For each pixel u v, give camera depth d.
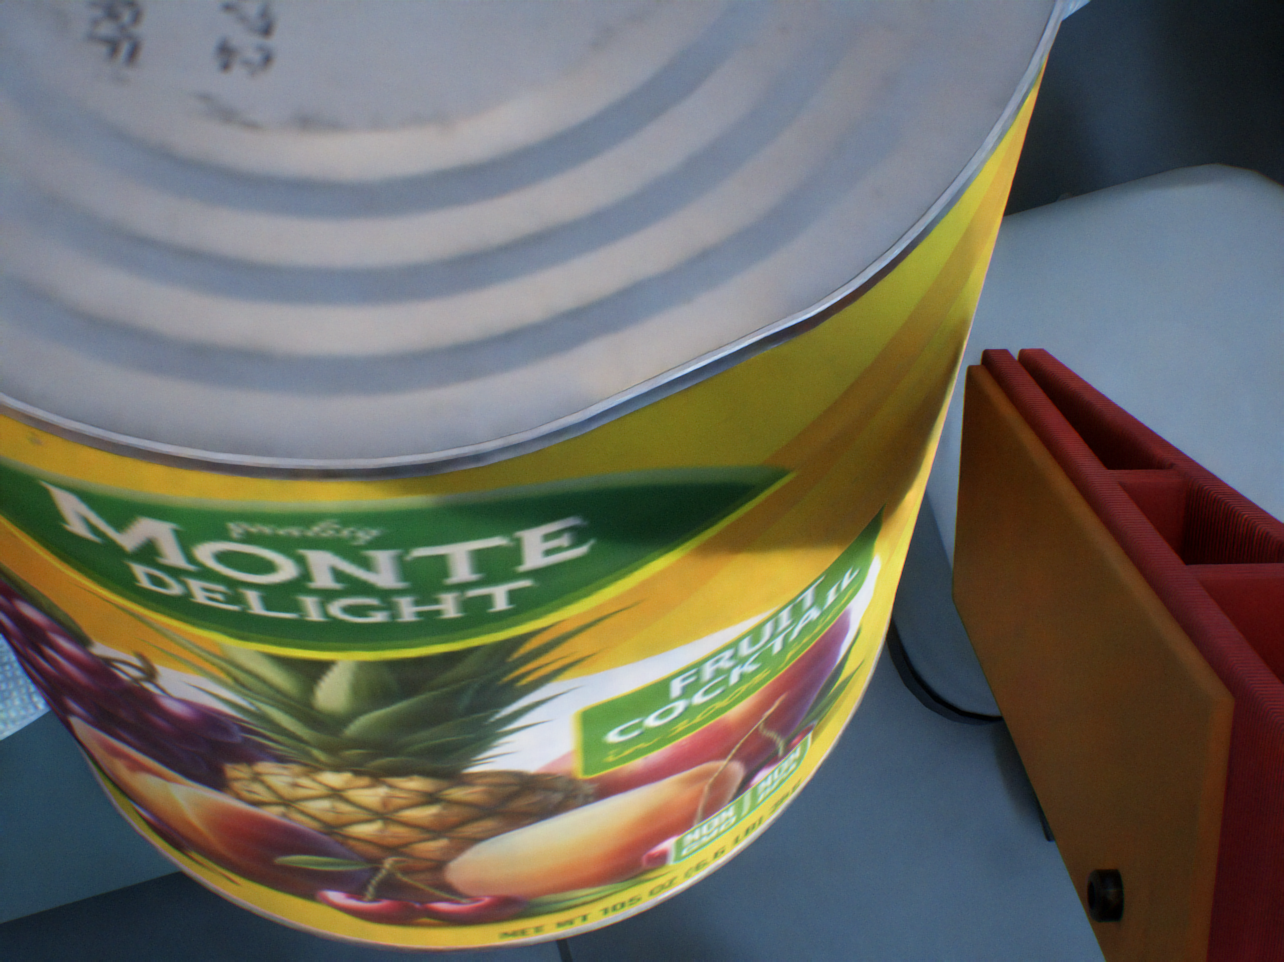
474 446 0.127
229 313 0.131
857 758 1.356
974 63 0.136
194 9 0.137
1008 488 0.157
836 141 0.135
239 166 0.134
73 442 0.130
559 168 0.134
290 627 0.149
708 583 0.156
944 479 1.121
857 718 1.359
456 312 0.131
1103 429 0.156
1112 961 0.136
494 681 0.159
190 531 0.137
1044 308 1.122
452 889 0.202
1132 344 1.118
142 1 0.137
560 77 0.135
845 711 0.221
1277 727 0.113
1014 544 0.156
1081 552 0.141
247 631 0.150
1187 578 0.130
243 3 0.137
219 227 0.132
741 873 1.345
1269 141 1.417
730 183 0.133
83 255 0.132
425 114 0.135
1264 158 1.416
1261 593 0.131
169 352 0.130
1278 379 1.122
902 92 0.136
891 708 1.361
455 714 0.163
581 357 0.130
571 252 0.132
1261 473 1.113
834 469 0.154
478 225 0.133
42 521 0.144
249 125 0.134
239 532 0.136
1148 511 0.145
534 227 0.133
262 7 0.137
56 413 0.129
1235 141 1.416
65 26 0.136
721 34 0.137
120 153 0.134
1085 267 1.127
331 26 0.136
